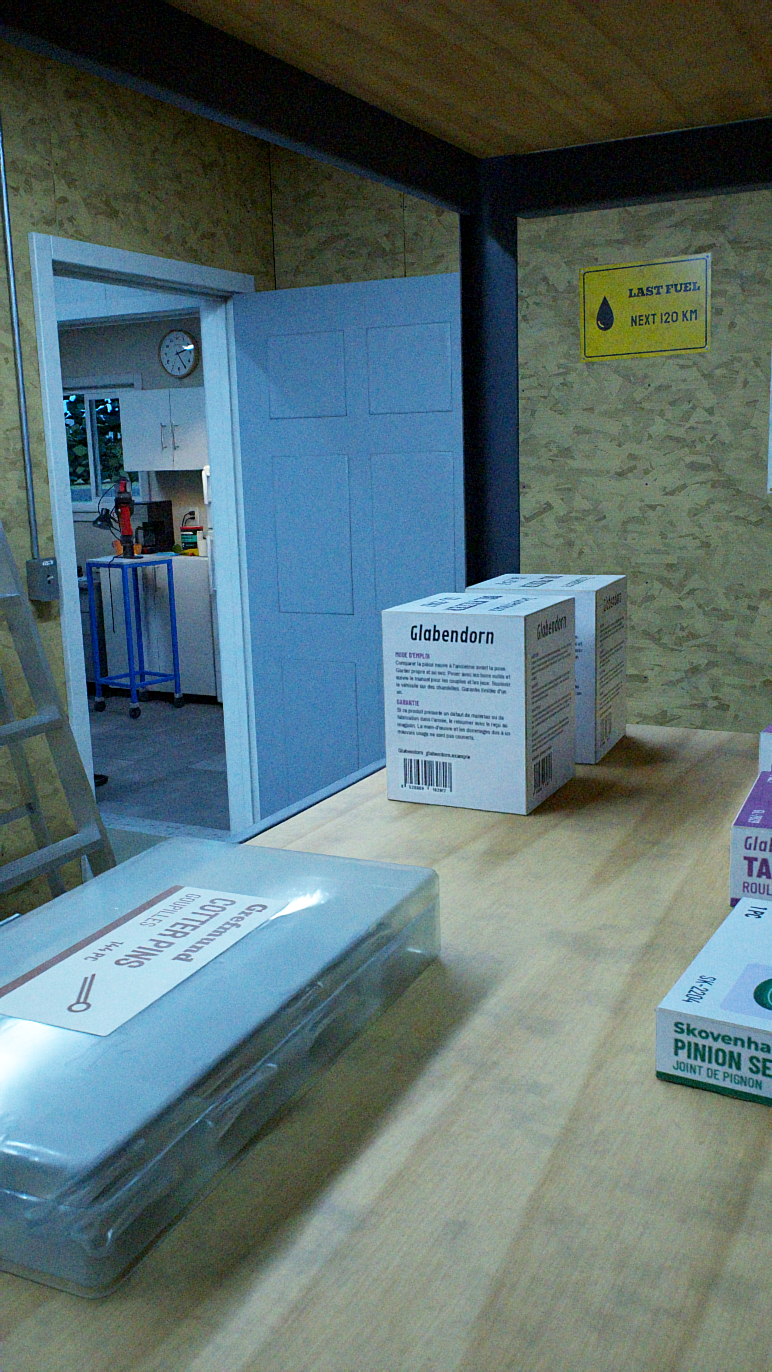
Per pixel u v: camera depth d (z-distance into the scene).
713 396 3.547
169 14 0.519
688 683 3.744
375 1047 0.398
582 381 3.720
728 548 3.610
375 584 3.892
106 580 7.552
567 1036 0.401
